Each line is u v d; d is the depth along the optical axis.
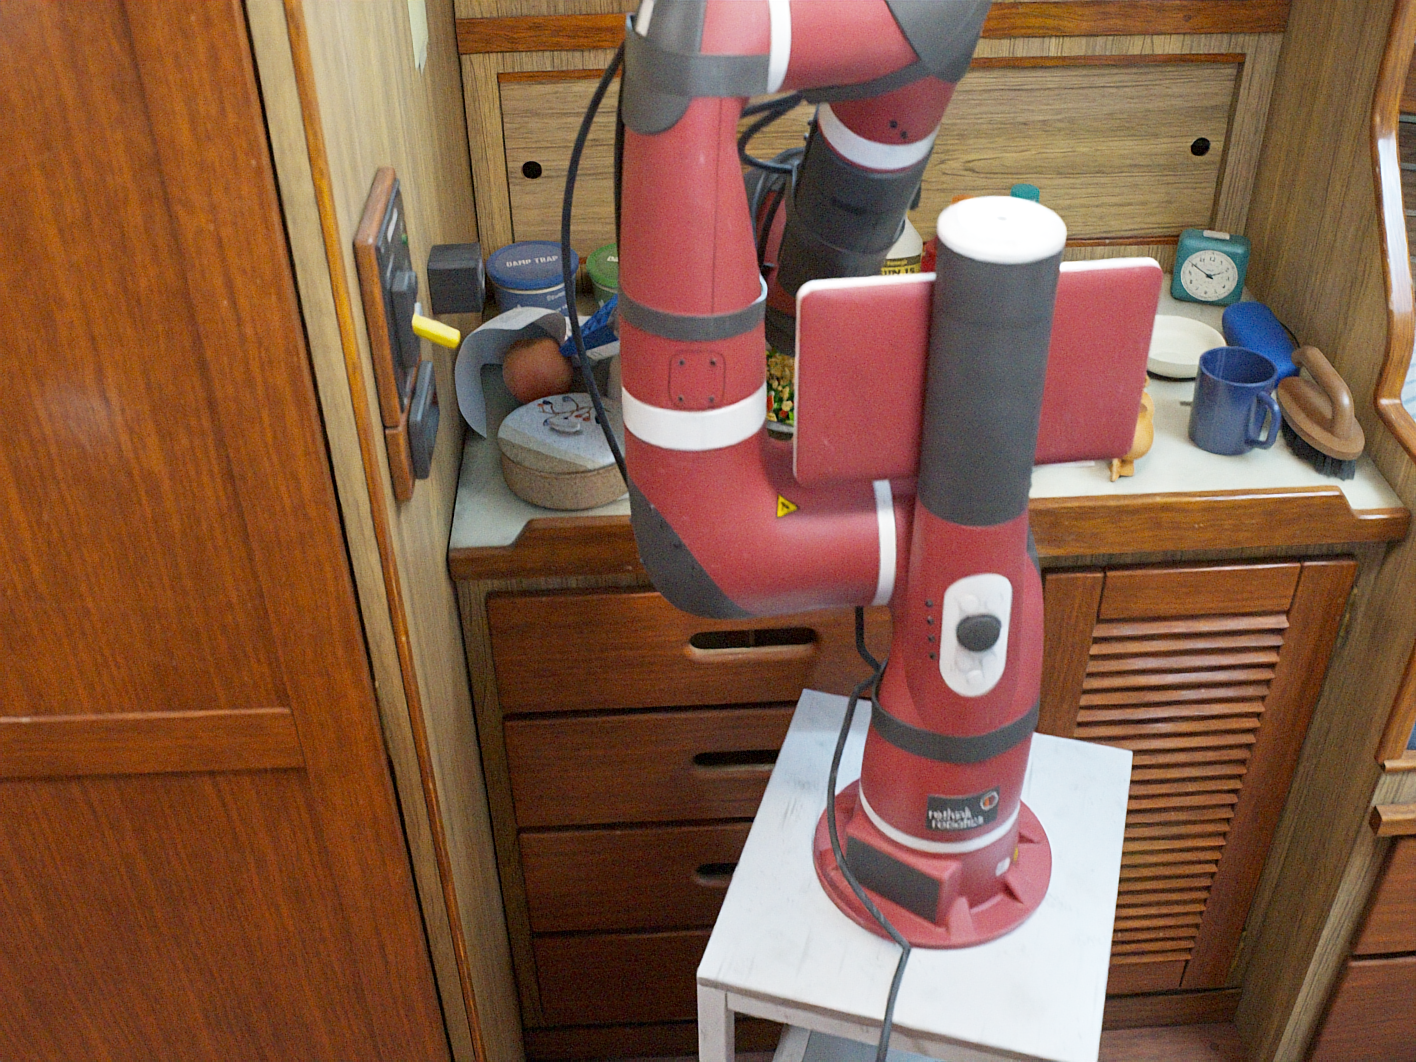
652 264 1.000
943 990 1.199
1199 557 1.501
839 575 1.130
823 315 0.999
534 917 1.757
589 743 1.591
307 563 1.066
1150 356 1.636
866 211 1.127
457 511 1.484
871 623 1.510
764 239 1.292
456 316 1.579
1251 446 1.520
